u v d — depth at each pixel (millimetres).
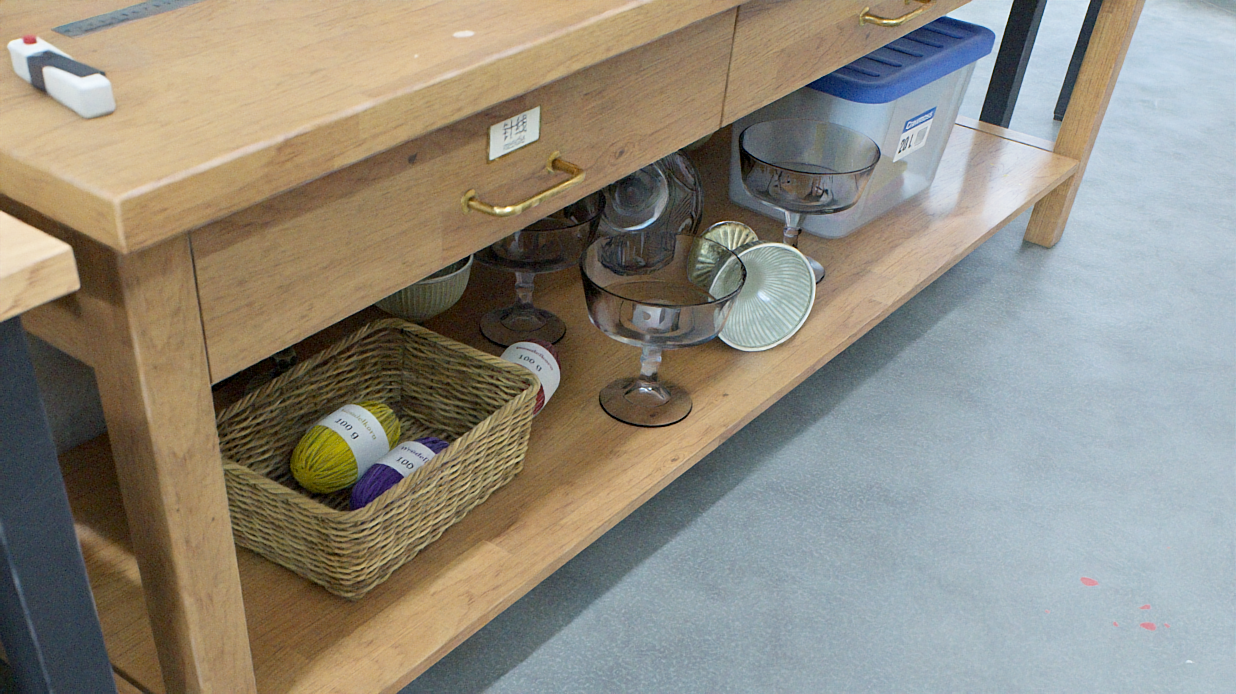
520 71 922
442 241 1018
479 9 965
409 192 960
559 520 1485
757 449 1910
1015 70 2471
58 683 869
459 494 1435
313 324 947
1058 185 2367
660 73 1145
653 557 1714
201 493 936
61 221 753
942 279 2331
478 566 1418
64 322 899
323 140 806
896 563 1725
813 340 1810
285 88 834
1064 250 2437
